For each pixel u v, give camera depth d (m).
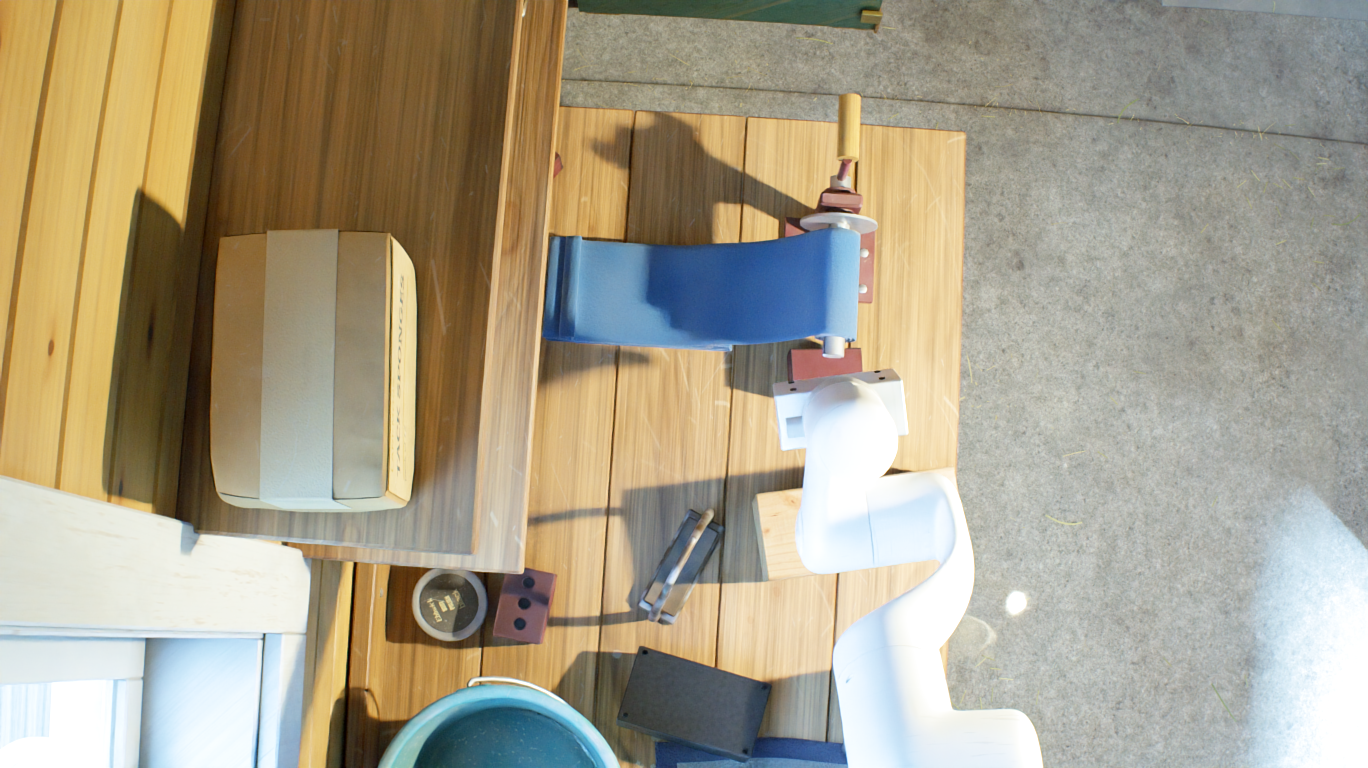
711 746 1.668
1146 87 2.765
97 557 0.859
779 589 1.748
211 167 1.091
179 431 1.059
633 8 2.723
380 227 1.069
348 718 1.641
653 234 1.806
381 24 1.090
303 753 1.465
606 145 1.821
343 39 1.089
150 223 0.971
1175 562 2.643
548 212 1.403
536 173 1.404
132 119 0.921
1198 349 2.696
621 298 1.779
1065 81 2.766
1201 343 2.697
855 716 1.219
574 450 1.771
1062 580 2.641
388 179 1.074
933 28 2.781
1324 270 2.716
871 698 1.216
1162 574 2.641
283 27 1.091
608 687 1.734
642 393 1.780
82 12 0.823
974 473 2.667
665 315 1.776
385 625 1.736
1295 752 2.594
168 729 1.286
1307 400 2.682
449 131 1.079
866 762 1.183
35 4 0.759
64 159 0.820
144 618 0.944
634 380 1.782
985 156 2.746
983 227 2.728
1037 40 2.777
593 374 1.783
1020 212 2.732
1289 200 2.734
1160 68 2.770
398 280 0.987
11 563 0.737
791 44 2.777
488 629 1.743
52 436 0.830
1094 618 2.631
